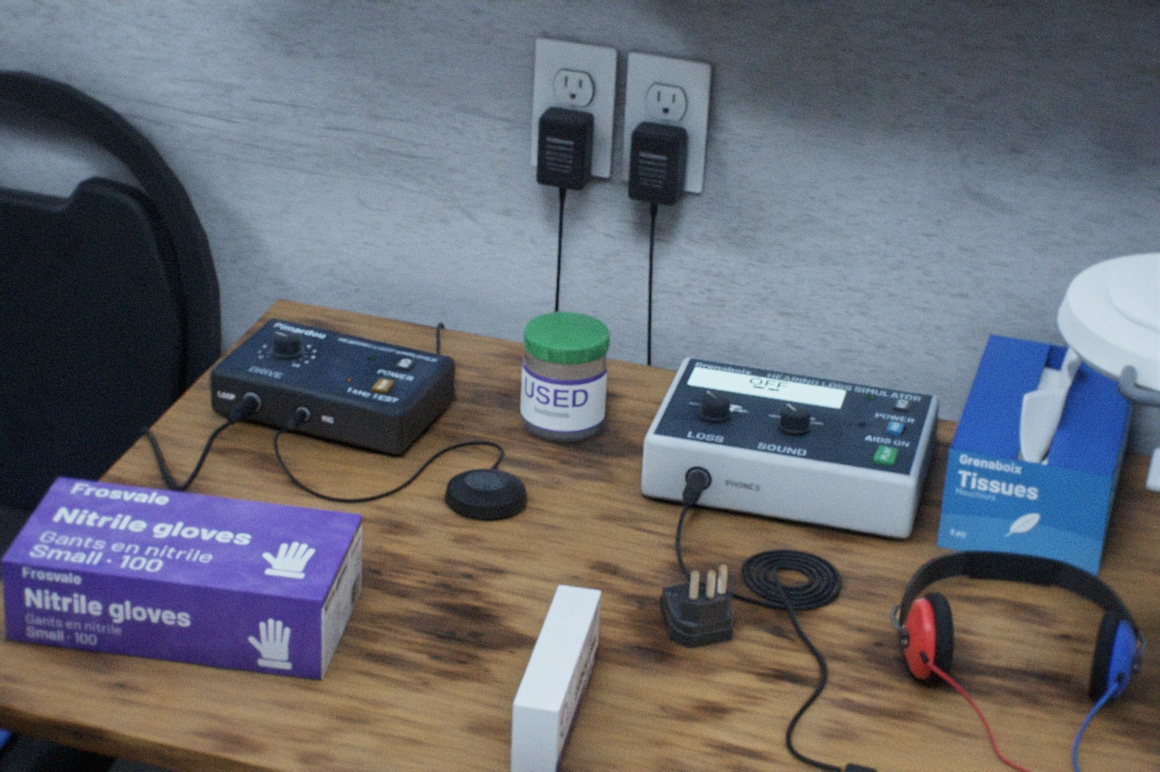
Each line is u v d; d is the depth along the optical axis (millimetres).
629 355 2278
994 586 1944
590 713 1772
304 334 2157
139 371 2332
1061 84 2057
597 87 2170
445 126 2234
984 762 1744
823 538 1994
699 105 2150
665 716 1773
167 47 2281
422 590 1900
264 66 2261
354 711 1761
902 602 1849
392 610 1875
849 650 1857
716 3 2113
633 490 2045
